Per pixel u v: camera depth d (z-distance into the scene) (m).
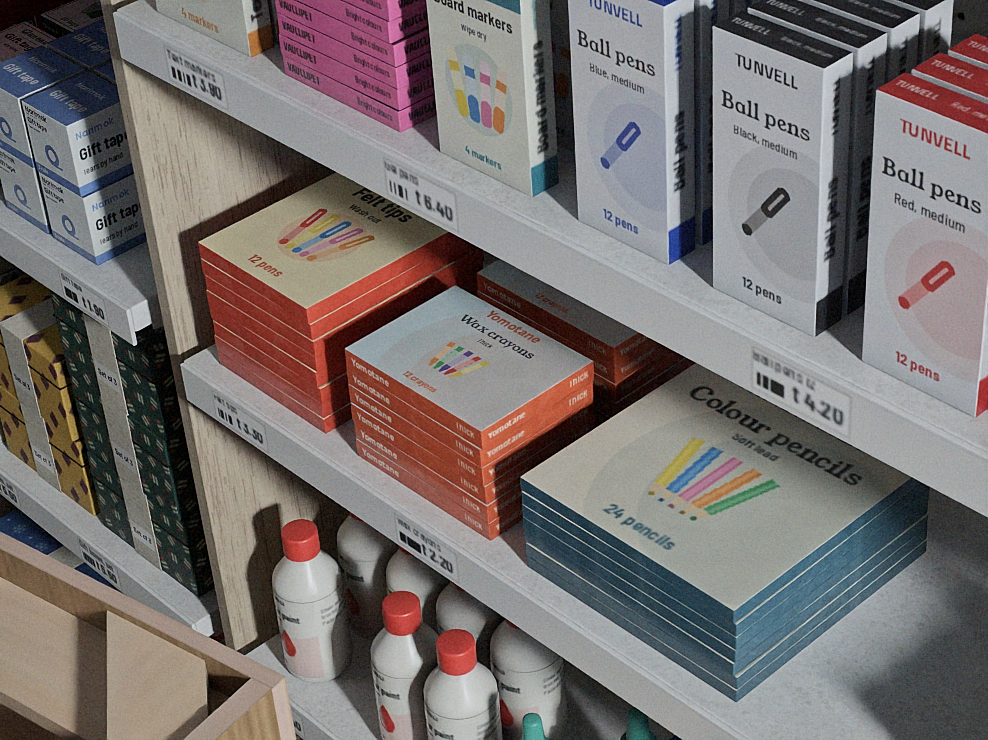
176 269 1.574
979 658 1.278
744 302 1.079
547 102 1.154
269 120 1.319
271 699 1.192
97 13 1.821
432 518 1.420
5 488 2.022
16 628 1.285
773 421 1.358
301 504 1.784
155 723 1.180
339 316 1.464
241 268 1.486
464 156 1.211
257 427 1.537
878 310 1.006
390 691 1.625
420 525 1.417
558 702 1.644
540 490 1.318
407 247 1.494
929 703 1.250
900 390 1.011
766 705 1.257
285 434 1.509
